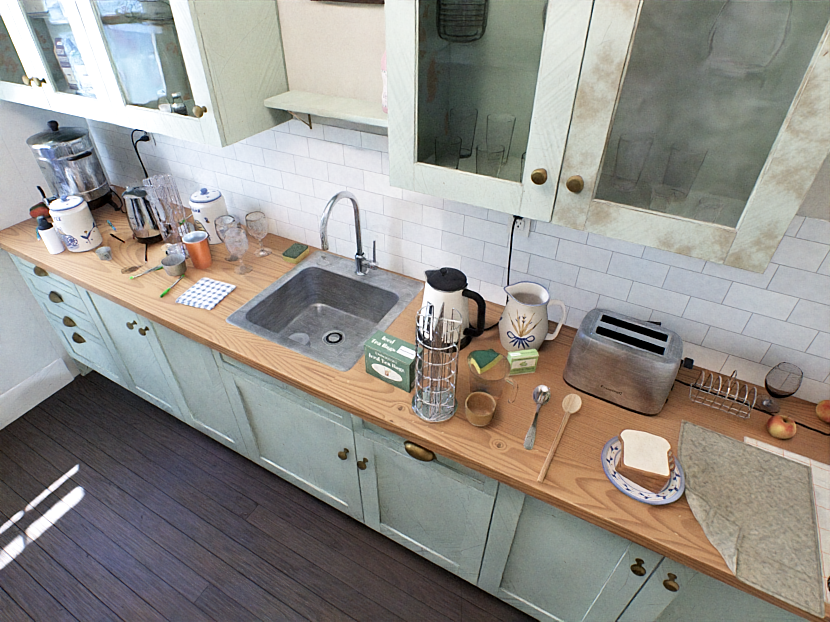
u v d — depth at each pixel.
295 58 1.505
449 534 1.520
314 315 1.858
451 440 1.194
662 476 1.042
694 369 1.386
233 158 1.888
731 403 1.283
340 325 1.810
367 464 1.514
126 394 2.503
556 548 1.268
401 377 1.298
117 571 1.793
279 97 1.487
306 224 1.889
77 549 1.857
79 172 1.970
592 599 1.321
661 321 1.374
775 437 1.185
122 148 2.228
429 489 1.425
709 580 1.044
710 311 1.287
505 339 1.417
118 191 2.380
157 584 1.757
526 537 1.310
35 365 2.393
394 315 1.583
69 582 1.758
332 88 1.499
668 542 0.986
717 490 1.075
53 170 1.928
